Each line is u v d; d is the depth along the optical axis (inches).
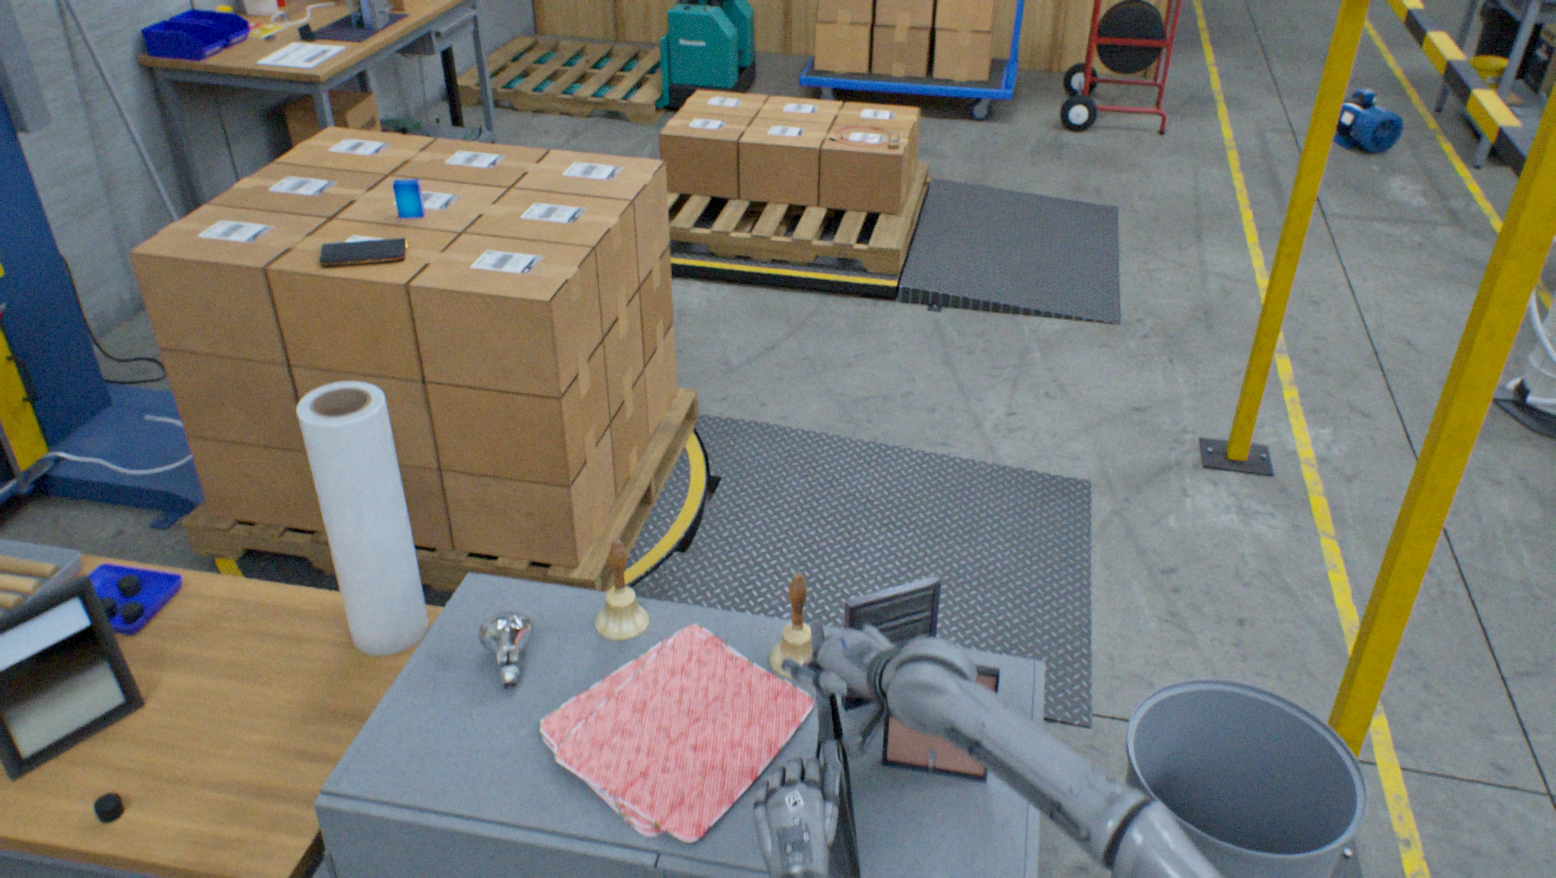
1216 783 103.17
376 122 224.67
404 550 78.02
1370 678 99.10
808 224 208.63
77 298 175.39
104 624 74.19
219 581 87.02
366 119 220.92
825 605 135.26
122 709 76.07
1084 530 150.02
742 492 151.50
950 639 132.23
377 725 66.84
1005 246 215.71
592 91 275.82
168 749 74.27
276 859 67.78
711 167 215.34
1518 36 237.69
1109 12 268.66
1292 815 99.33
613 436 137.31
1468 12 268.57
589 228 127.93
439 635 72.69
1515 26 273.40
